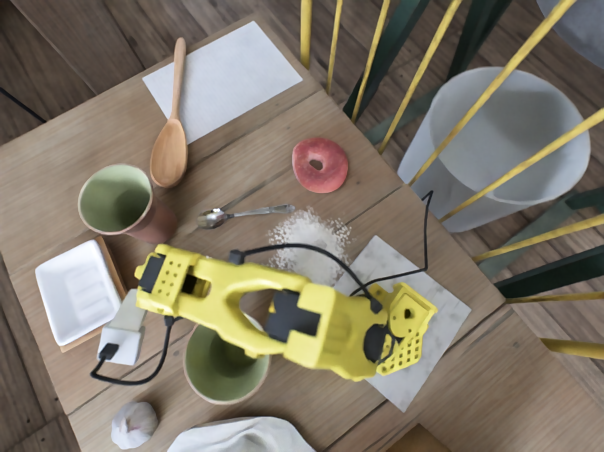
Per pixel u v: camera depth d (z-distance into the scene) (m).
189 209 0.493
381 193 0.494
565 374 0.412
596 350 0.377
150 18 1.432
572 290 1.039
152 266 0.283
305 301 0.208
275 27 1.401
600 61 0.403
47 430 0.954
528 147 0.979
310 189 0.484
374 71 0.780
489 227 1.109
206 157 0.522
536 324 1.010
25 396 0.983
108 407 0.413
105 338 0.303
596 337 0.995
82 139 0.533
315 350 0.192
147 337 0.438
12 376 1.001
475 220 0.930
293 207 0.488
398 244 0.469
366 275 0.438
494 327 0.431
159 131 0.535
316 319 0.205
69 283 0.439
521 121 0.966
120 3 1.463
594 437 0.391
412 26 0.693
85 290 0.434
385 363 0.388
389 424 0.400
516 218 1.116
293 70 0.566
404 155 1.199
